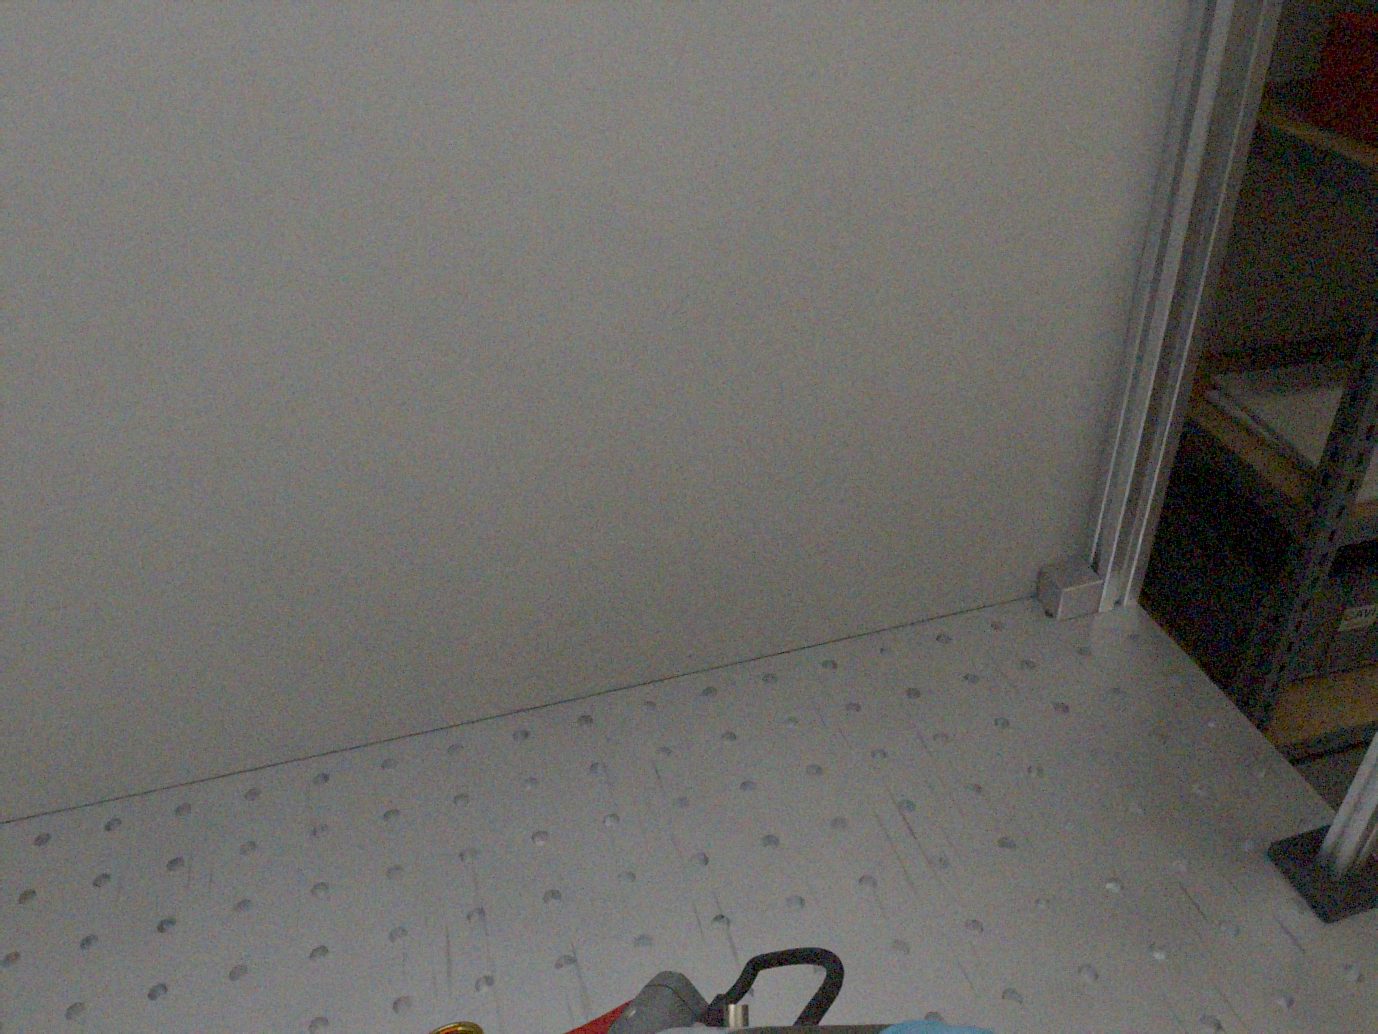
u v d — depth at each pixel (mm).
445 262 639
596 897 713
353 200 605
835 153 665
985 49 652
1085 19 657
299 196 596
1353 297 1688
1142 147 719
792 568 850
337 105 575
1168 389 807
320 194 598
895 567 879
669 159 640
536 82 595
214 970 679
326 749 828
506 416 708
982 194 708
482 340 674
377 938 694
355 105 577
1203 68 680
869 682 866
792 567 849
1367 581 1561
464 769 811
